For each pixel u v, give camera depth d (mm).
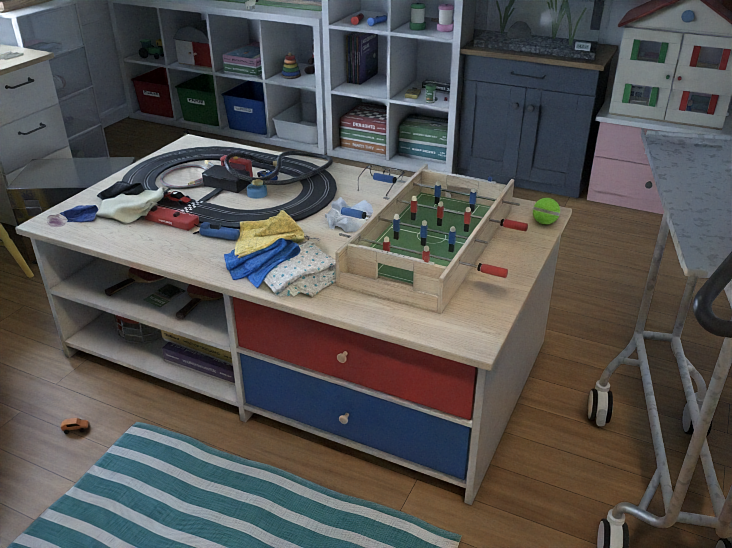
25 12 3451
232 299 2074
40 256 2378
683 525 1973
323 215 2361
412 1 3796
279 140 4273
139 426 2298
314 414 2152
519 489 2083
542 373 2518
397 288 1907
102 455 2206
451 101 3666
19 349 2653
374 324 1848
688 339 2677
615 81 3309
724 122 3306
